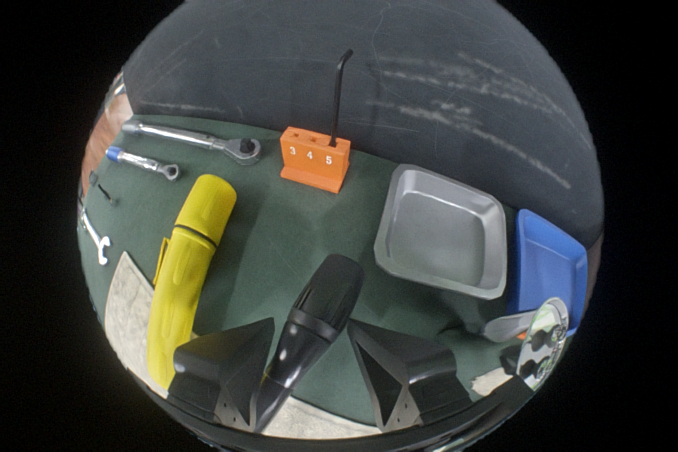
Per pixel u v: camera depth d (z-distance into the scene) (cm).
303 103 22.8
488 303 18.1
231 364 6.1
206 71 20.7
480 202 21.0
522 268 16.3
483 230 21.1
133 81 21.4
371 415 13.0
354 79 18.7
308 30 15.0
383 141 24.2
